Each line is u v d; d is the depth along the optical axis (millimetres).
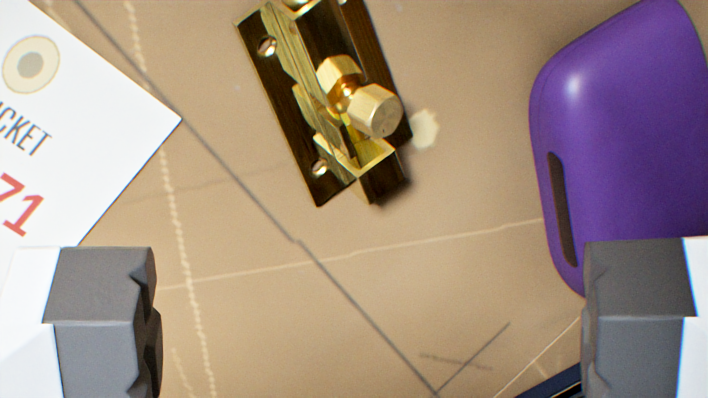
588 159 406
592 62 399
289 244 401
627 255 198
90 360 198
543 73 403
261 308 408
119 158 364
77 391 200
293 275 407
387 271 421
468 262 432
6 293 200
